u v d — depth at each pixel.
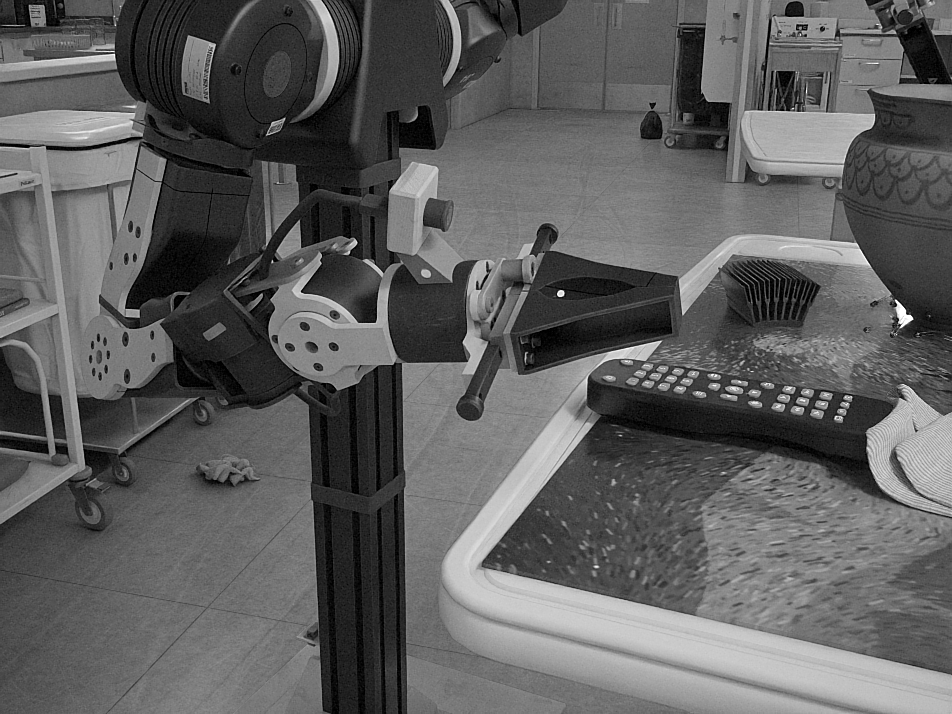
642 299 0.525
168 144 0.675
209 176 0.686
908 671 0.460
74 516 2.524
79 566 2.307
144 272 0.709
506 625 0.502
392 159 0.856
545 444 0.682
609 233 5.535
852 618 0.494
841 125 2.579
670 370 0.734
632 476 0.636
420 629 2.092
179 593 2.208
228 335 0.622
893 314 0.964
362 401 0.881
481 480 2.730
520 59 11.159
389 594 0.970
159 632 2.074
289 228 0.567
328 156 0.776
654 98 10.910
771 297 0.920
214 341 0.626
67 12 9.007
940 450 0.633
